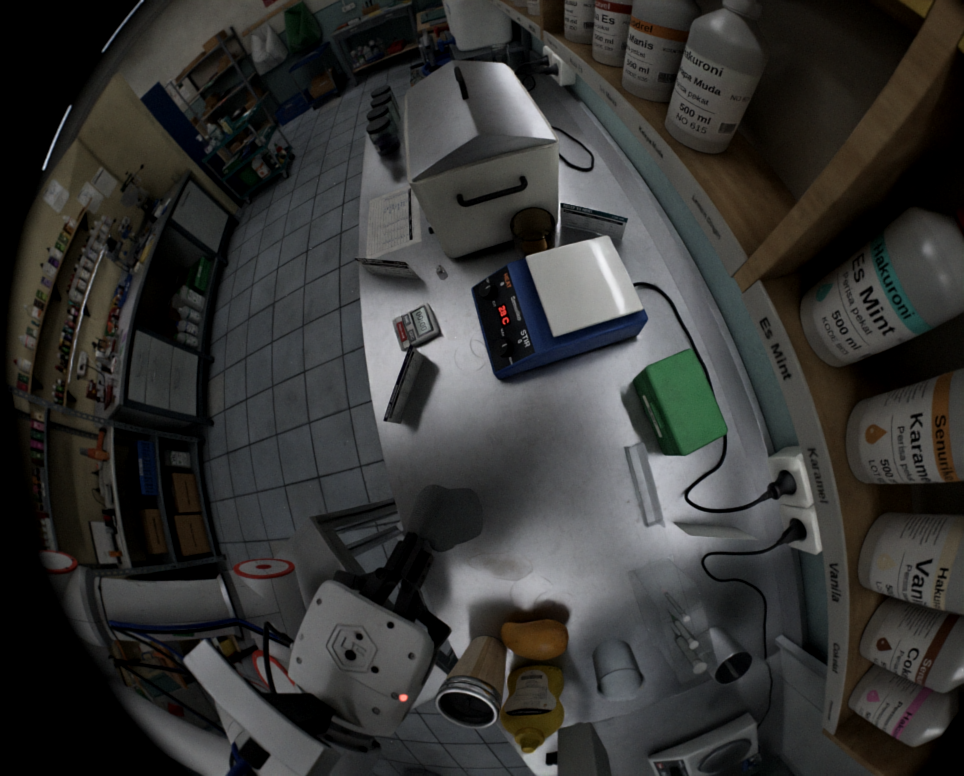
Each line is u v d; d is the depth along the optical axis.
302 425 1.388
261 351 1.504
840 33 0.080
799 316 0.208
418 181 0.379
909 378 0.166
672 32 0.185
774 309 0.202
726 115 0.203
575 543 0.456
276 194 1.900
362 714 0.094
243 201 1.939
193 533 0.960
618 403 0.513
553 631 0.371
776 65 0.167
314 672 0.105
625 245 0.591
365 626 0.148
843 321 0.159
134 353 0.725
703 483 0.476
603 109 0.569
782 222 0.161
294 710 0.059
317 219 1.761
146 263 0.793
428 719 0.940
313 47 1.775
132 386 0.688
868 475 0.155
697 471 0.482
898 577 0.102
